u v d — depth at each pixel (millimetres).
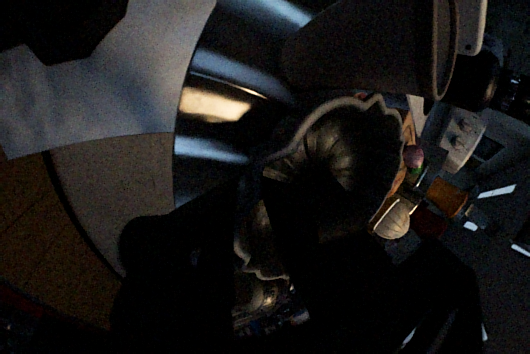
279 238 67
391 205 313
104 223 498
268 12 52
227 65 76
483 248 976
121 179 504
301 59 69
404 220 299
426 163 339
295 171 172
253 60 82
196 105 85
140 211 702
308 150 175
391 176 182
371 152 188
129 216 649
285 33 73
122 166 475
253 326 1276
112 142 362
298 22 67
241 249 88
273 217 74
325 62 59
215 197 52
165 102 124
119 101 74
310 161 175
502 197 916
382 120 111
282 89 114
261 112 121
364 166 216
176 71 104
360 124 143
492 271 565
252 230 162
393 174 178
